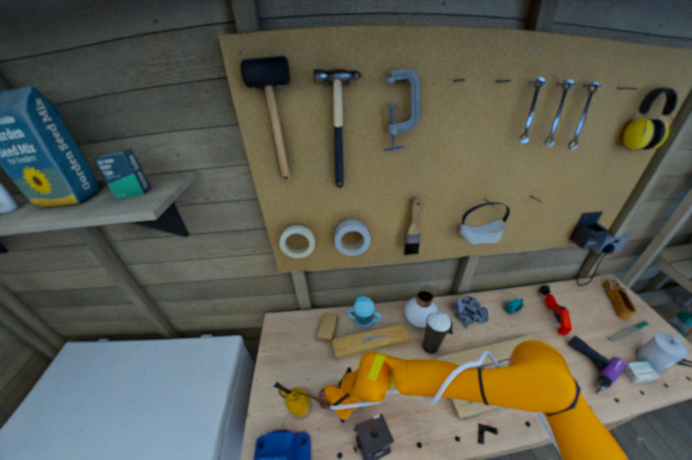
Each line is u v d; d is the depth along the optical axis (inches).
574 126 28.02
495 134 28.04
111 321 45.77
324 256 36.86
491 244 38.56
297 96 24.05
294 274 39.50
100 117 24.93
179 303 44.04
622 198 35.45
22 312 40.54
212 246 37.09
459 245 38.03
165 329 45.66
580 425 14.03
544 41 22.43
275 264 40.36
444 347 38.04
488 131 27.77
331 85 23.74
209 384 36.11
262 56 21.68
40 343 44.35
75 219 20.41
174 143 27.74
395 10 22.32
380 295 47.39
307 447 27.73
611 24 23.52
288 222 32.78
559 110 25.25
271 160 27.67
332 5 21.70
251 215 34.56
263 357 37.68
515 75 24.30
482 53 22.93
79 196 22.50
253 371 46.78
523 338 36.78
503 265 45.72
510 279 48.47
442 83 24.41
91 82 22.80
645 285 56.84
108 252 34.53
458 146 28.60
